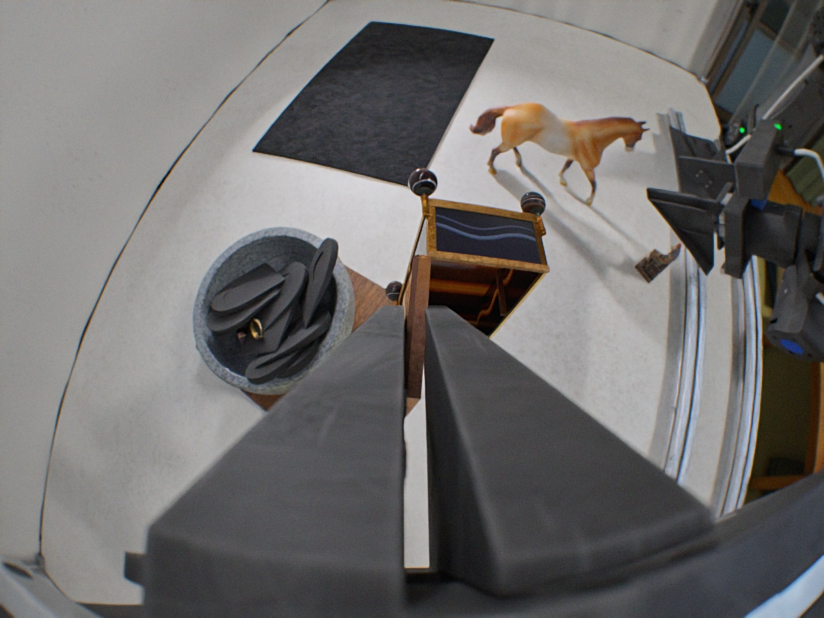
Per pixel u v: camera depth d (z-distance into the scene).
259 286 0.370
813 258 0.165
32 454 0.341
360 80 0.600
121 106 0.402
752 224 0.223
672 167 0.508
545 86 0.582
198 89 0.543
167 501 0.368
